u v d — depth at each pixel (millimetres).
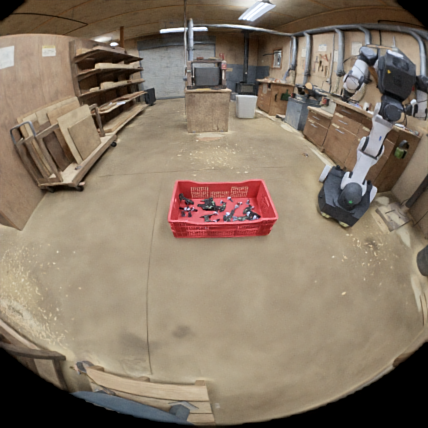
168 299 707
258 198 1276
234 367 363
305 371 252
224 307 677
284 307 646
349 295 615
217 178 1552
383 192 1360
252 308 663
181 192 1269
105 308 604
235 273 844
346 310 537
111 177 1574
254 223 952
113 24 1913
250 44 4133
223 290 760
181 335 535
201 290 760
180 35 3753
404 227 928
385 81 466
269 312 633
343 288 667
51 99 1239
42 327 323
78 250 892
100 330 476
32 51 555
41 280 623
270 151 2003
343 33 1080
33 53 590
